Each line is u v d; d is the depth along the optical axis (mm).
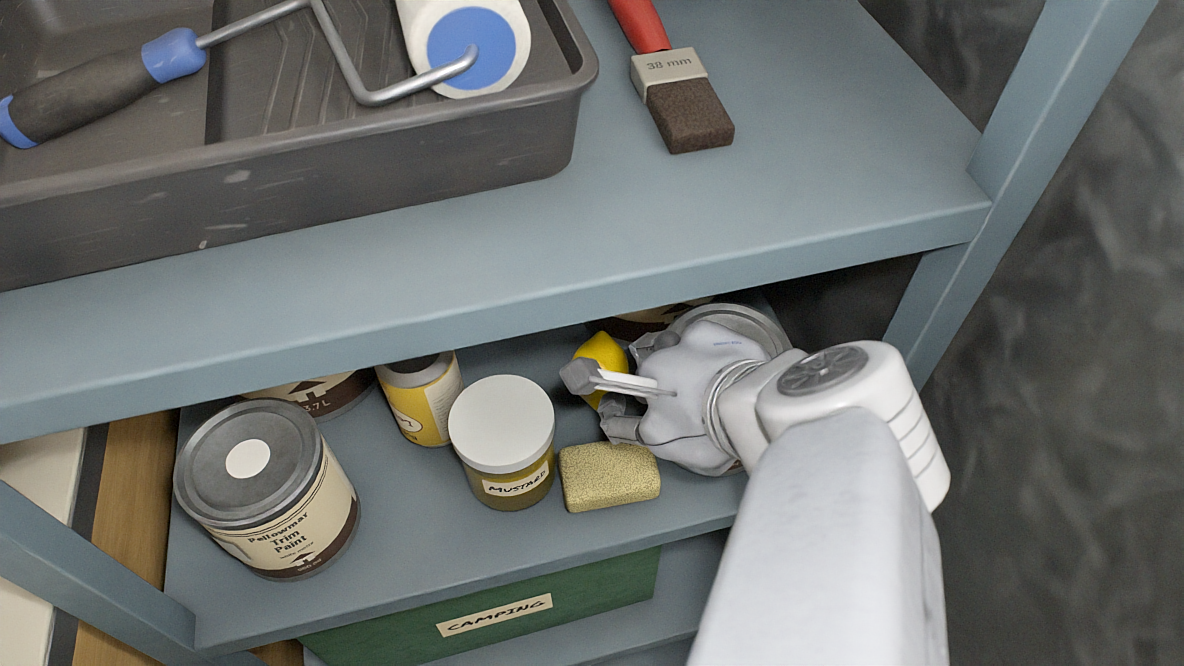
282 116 382
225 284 355
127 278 358
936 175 398
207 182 332
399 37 409
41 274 348
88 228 334
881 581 202
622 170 402
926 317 465
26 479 578
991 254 420
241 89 403
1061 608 496
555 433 691
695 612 940
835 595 201
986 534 563
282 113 383
